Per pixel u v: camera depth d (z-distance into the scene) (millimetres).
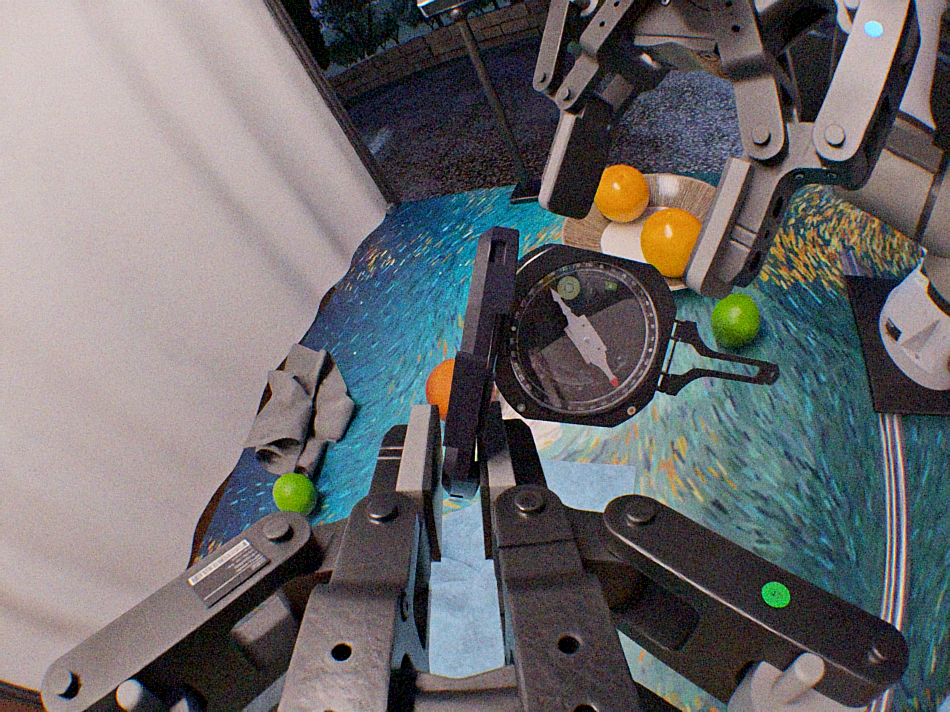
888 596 180
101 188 355
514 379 146
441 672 300
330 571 59
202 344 536
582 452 392
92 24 247
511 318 140
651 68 118
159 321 462
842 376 318
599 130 133
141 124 372
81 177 325
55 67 230
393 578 53
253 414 613
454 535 376
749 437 332
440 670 301
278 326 651
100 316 370
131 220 407
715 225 89
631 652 264
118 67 311
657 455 360
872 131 60
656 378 150
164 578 439
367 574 53
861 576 212
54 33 202
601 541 64
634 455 369
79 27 230
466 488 82
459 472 80
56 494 305
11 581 212
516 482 81
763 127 71
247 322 605
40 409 303
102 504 371
